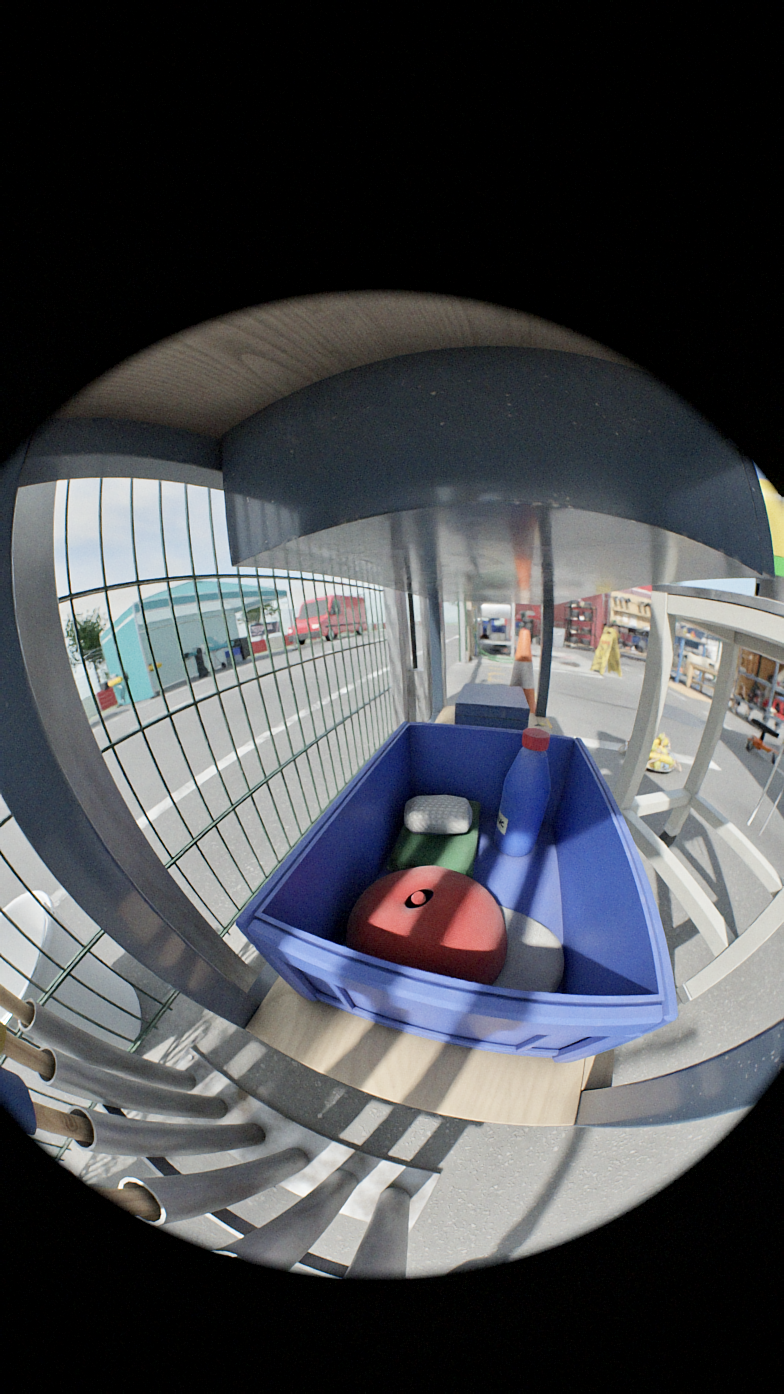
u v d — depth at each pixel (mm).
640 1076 167
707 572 76
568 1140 130
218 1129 137
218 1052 309
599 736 1218
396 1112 238
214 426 79
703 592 163
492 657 3548
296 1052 204
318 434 91
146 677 5187
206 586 6628
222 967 360
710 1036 138
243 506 133
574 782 352
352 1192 105
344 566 245
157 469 81
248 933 174
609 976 146
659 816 668
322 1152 173
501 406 53
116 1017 264
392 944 225
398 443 87
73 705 160
